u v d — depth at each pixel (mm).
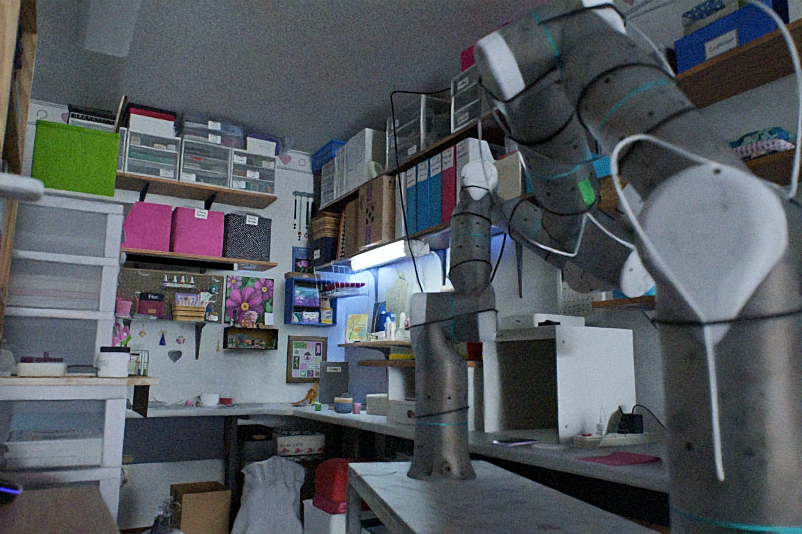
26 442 1551
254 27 2610
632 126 685
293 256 3943
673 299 549
